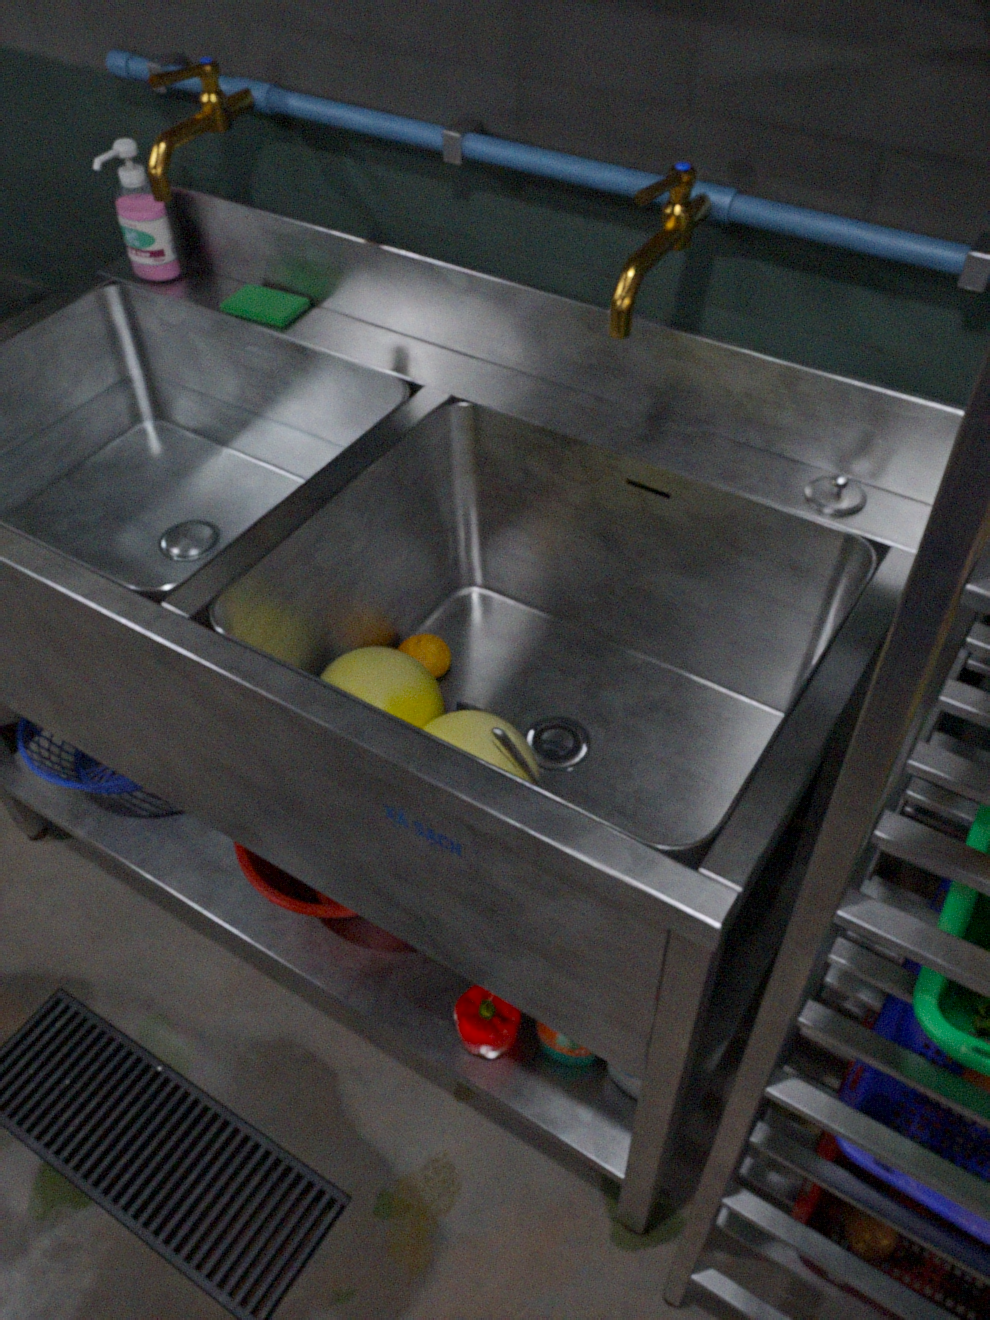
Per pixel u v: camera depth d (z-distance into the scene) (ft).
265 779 3.843
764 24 3.290
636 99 3.654
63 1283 4.766
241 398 5.288
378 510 4.339
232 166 4.867
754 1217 3.552
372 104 4.248
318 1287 4.732
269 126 4.604
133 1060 5.457
